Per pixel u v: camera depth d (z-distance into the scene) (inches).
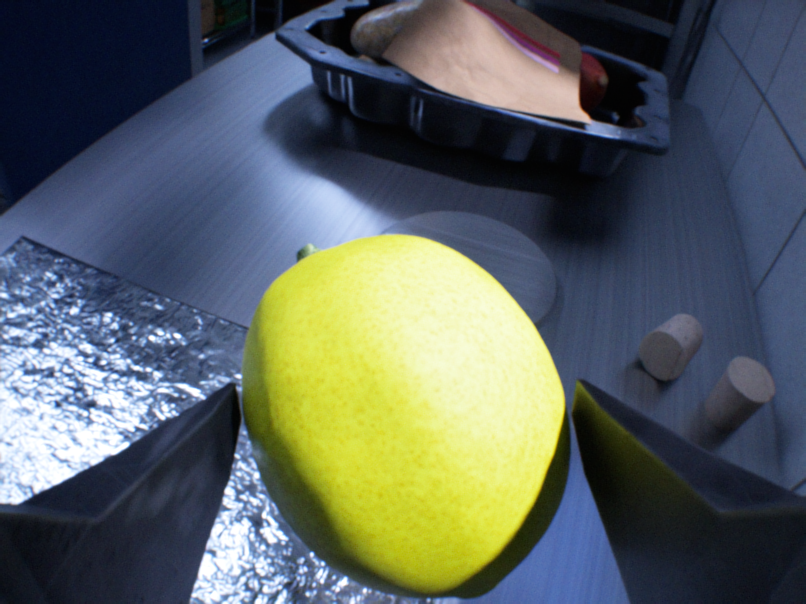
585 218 17.24
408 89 16.96
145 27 57.78
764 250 16.41
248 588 8.29
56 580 2.26
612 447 4.03
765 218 16.87
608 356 13.07
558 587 8.89
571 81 19.66
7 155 44.18
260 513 9.33
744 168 19.90
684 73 34.31
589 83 20.56
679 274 15.82
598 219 17.31
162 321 12.19
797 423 11.50
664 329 12.20
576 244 16.17
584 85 20.64
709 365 13.22
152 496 3.30
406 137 19.54
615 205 18.08
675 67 31.99
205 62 108.56
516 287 13.40
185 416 4.11
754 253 17.20
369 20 17.35
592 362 12.88
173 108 19.66
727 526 2.61
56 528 2.32
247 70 22.71
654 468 3.42
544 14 46.44
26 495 8.59
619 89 23.00
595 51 22.87
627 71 22.45
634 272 15.58
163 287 12.97
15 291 12.16
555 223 16.80
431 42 16.75
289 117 19.77
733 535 2.55
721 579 2.61
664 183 19.83
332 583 8.59
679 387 12.58
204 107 19.86
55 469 9.12
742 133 20.85
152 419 10.34
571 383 12.35
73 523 2.47
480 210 16.78
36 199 14.92
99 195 15.34
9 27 38.81
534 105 17.08
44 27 42.74
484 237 14.67
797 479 10.63
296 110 20.23
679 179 20.30
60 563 2.31
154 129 18.40
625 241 16.64
